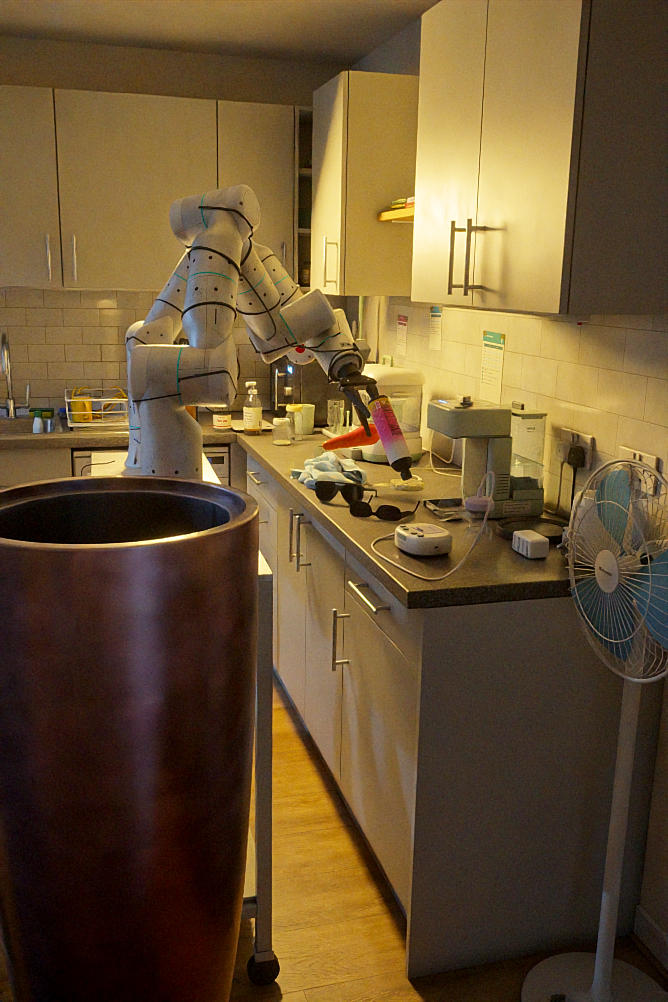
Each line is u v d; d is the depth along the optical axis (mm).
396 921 2251
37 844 1277
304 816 2680
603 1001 1955
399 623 2012
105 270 3633
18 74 3684
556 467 2471
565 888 2130
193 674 1257
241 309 2200
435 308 3220
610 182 1755
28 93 3415
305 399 3763
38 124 3448
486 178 2065
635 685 1791
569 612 1956
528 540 2065
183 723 1265
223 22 3376
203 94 3890
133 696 1218
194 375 1799
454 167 2229
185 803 1299
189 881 1341
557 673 1984
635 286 1821
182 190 3642
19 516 1453
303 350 2653
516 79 1910
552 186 1791
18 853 1297
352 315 4189
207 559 1235
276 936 2191
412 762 1974
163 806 1280
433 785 1963
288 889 2360
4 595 1187
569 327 2373
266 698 1872
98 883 1283
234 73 3904
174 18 3337
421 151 2425
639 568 1719
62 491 1532
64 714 1211
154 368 1813
